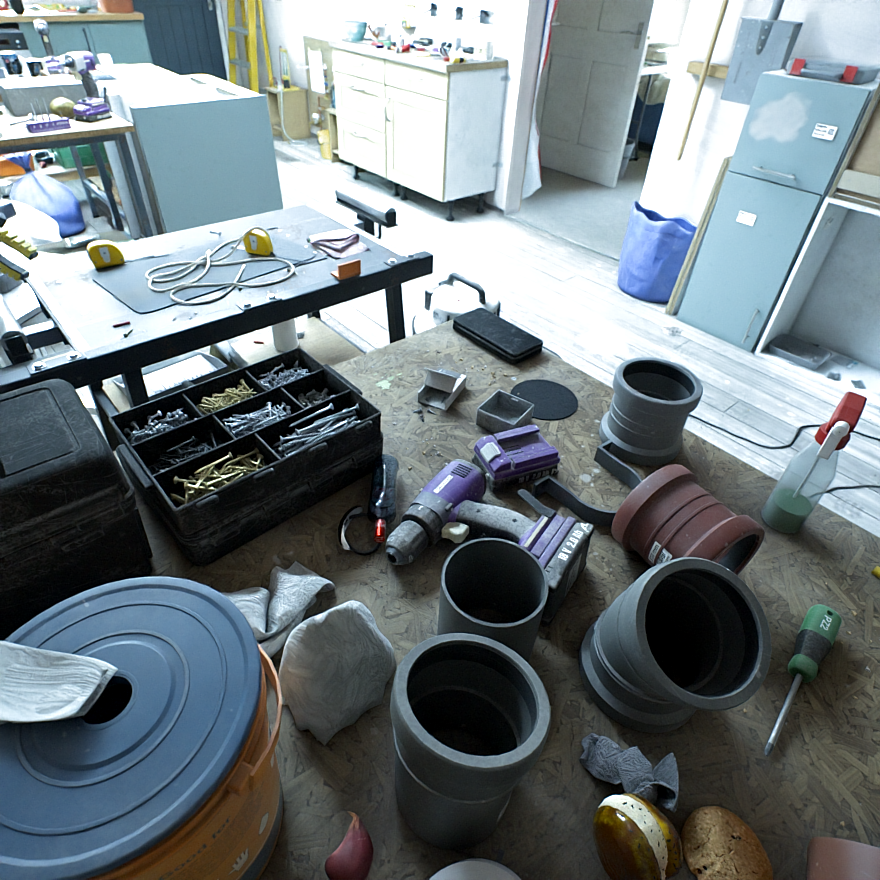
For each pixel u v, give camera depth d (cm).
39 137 210.7
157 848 32.9
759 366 263.4
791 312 269.8
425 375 110.7
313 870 50.6
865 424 232.7
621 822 48.5
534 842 52.9
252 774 36.5
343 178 454.0
